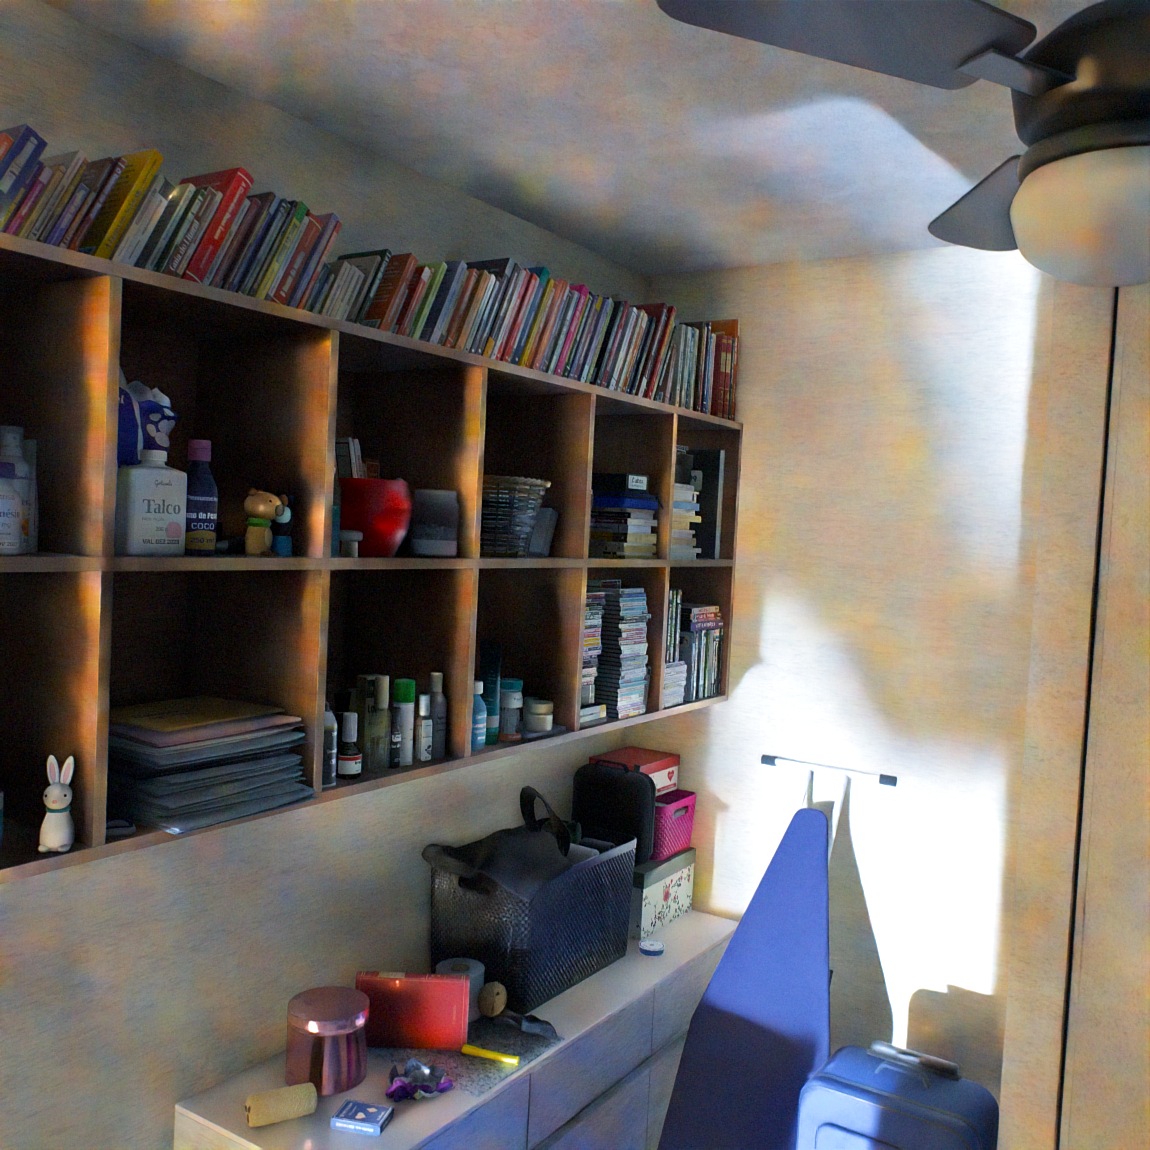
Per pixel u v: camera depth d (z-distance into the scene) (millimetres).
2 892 1666
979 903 2695
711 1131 2544
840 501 2879
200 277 1640
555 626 2422
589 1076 2352
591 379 2432
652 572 2727
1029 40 914
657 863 2930
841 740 2883
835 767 2893
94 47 1703
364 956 2357
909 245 2727
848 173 2215
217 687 1872
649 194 2417
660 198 2442
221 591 1864
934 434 2744
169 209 1617
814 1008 2571
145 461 1490
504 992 2326
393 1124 1927
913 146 2047
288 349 1768
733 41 1648
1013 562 2644
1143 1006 1978
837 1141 2186
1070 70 965
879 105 1862
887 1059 2346
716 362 2947
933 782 2753
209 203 1651
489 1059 2171
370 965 2375
